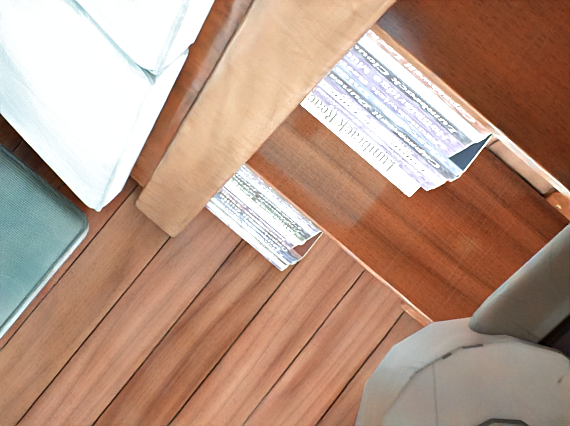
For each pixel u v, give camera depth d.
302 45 1.288
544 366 0.105
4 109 2.341
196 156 1.919
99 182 2.150
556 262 0.109
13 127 2.545
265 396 2.560
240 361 2.559
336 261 2.600
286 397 2.563
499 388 0.105
